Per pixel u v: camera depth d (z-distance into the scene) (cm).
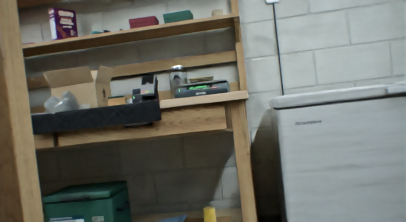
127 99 233.4
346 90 163.0
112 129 174.5
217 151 241.1
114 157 251.6
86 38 220.4
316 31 228.9
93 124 172.2
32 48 229.5
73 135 177.5
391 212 162.7
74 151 255.6
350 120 163.6
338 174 165.3
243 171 168.2
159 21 243.0
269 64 233.9
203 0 238.2
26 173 49.7
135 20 222.3
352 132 163.7
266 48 233.8
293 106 167.3
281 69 233.0
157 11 243.0
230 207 241.5
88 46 242.9
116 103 176.4
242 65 229.4
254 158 237.9
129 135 173.5
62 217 194.9
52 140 179.2
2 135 48.1
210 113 167.5
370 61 225.1
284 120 167.7
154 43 244.1
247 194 168.4
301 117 166.6
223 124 166.8
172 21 219.6
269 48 233.5
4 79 47.8
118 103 176.6
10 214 48.5
